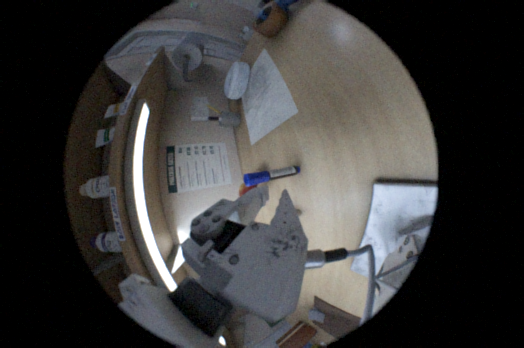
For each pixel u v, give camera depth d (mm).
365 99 69
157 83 213
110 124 190
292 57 136
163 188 306
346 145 112
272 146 262
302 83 145
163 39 349
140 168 151
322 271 144
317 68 108
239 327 226
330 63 85
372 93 57
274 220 59
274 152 259
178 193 332
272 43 158
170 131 347
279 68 176
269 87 223
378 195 69
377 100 55
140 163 152
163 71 227
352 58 54
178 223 309
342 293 86
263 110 266
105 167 179
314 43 85
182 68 337
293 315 202
